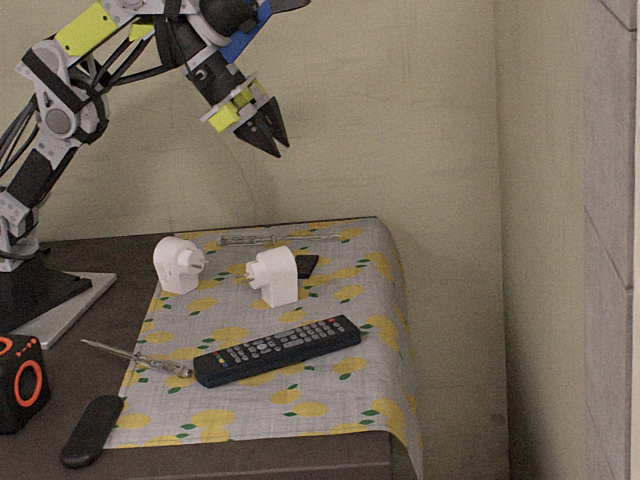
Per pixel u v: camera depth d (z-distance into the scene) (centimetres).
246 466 119.9
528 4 132.1
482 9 169.1
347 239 171.8
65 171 180.6
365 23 170.3
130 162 179.8
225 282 162.1
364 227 175.1
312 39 171.4
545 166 128.5
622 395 94.6
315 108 175.6
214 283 162.1
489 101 174.5
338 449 121.2
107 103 145.8
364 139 177.4
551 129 122.0
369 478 119.0
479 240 183.6
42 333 150.7
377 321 146.3
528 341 157.5
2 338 132.9
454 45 171.3
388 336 143.5
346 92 174.5
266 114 140.2
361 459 119.1
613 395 98.6
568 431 126.5
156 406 132.6
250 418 128.3
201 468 120.4
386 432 123.3
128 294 161.7
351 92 174.5
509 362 185.8
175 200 182.1
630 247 88.5
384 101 174.9
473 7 169.0
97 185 181.4
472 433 197.7
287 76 173.7
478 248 184.1
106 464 122.8
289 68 173.2
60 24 171.5
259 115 135.3
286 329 147.0
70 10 170.6
